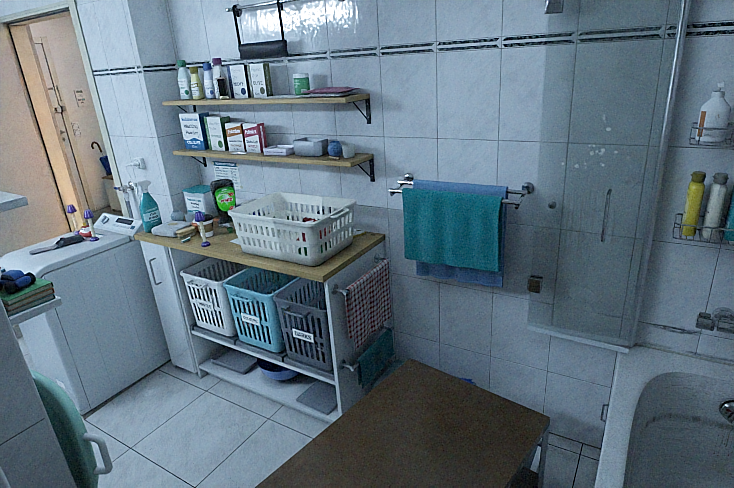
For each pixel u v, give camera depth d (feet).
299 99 6.453
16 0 9.084
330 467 4.836
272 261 6.521
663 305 5.513
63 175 11.047
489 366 7.112
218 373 8.347
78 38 8.359
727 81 4.494
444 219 5.998
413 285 7.325
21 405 3.021
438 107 6.112
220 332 7.946
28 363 9.509
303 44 6.842
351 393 7.063
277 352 7.399
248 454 6.935
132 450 7.136
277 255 6.493
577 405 6.563
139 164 8.615
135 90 8.076
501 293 6.577
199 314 8.075
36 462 3.149
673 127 4.856
